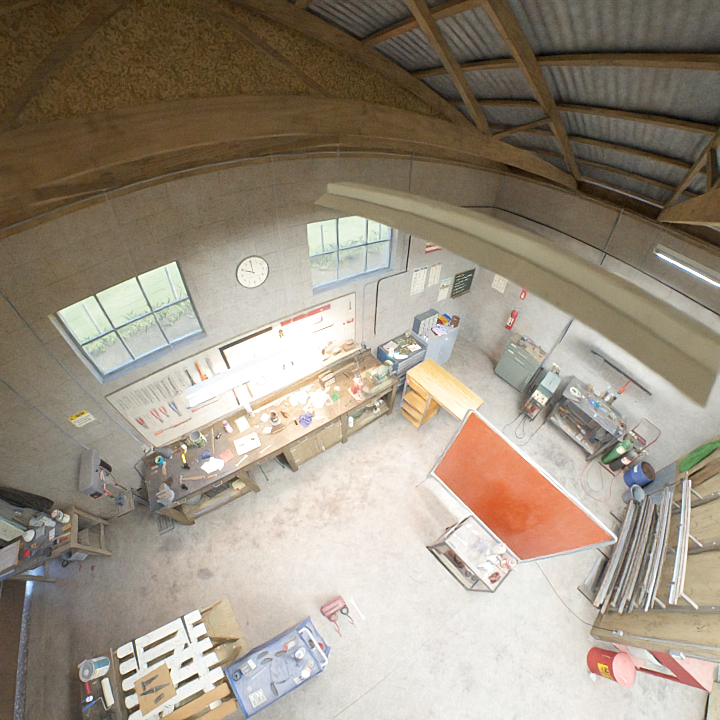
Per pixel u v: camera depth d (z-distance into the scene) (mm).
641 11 395
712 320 1682
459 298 4861
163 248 1549
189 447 2633
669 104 717
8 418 1141
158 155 1103
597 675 1218
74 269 1157
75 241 1080
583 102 1142
